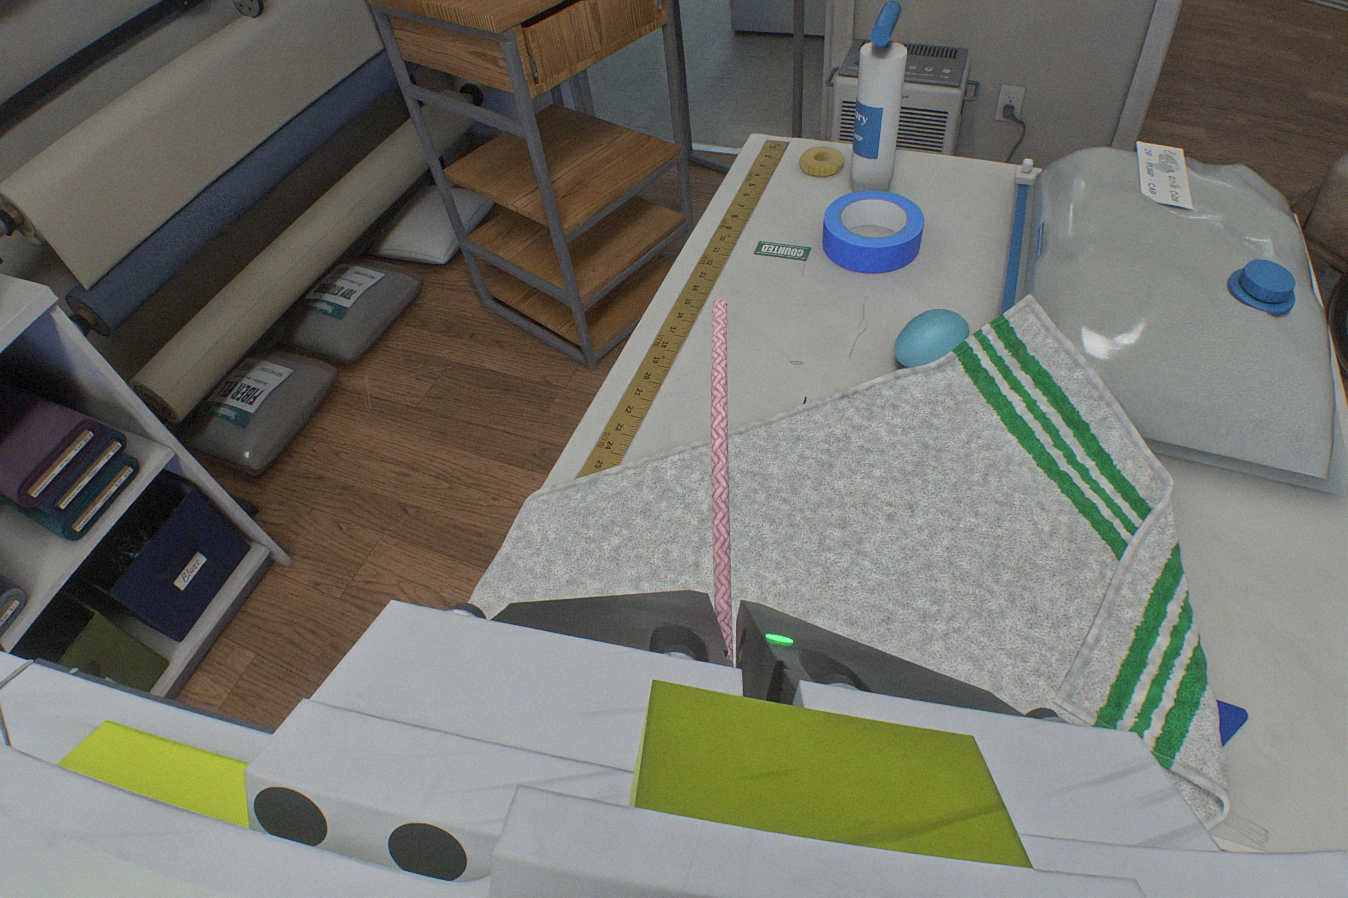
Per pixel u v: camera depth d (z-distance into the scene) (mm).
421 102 2627
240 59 1683
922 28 2043
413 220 2484
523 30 1400
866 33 2119
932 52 1920
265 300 1884
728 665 91
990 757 75
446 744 64
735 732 57
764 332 817
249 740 73
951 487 655
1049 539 610
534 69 1450
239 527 1671
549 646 82
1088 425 644
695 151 2770
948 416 704
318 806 57
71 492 1232
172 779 64
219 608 1604
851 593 602
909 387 734
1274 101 2620
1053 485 643
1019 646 555
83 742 66
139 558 1415
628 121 2984
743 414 745
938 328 711
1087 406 638
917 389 732
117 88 1681
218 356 1784
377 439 2013
